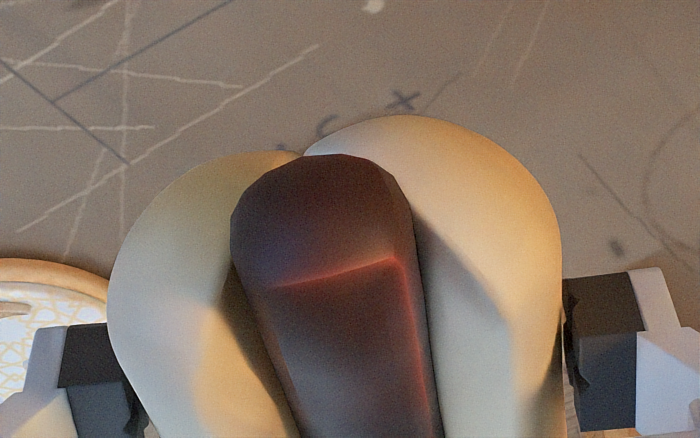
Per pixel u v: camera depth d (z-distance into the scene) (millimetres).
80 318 384
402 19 330
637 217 390
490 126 359
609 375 226
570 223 390
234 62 336
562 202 383
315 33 331
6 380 402
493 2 329
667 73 351
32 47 326
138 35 327
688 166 377
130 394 229
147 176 361
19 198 363
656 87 354
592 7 333
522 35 337
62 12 319
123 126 347
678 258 406
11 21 320
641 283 231
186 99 343
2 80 332
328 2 325
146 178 362
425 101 351
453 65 343
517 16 333
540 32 337
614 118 361
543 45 340
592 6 332
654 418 226
